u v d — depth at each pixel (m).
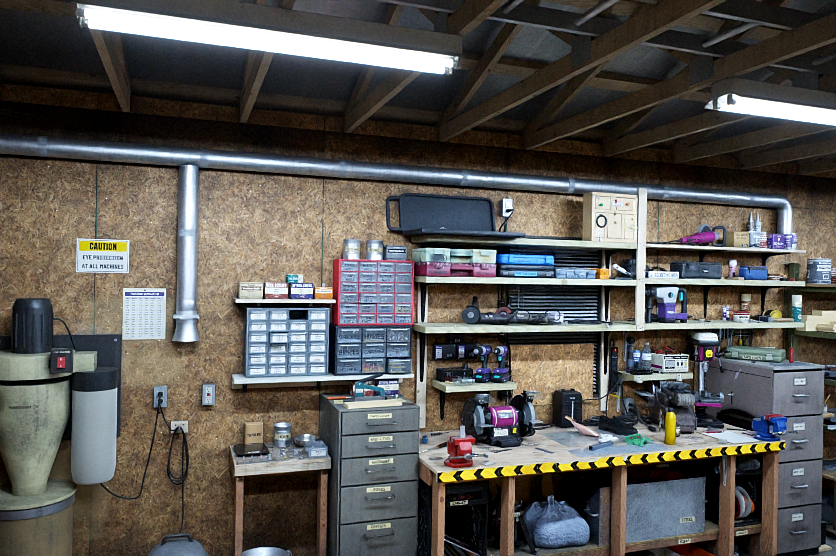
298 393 3.887
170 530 3.653
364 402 3.542
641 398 4.717
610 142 4.498
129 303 3.569
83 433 3.207
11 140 3.270
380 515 3.483
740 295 5.018
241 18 2.069
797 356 5.220
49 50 3.278
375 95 3.313
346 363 3.980
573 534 3.761
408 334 3.937
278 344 3.671
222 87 3.701
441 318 4.190
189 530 3.687
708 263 4.572
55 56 3.326
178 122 3.650
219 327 3.733
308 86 3.766
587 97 4.141
